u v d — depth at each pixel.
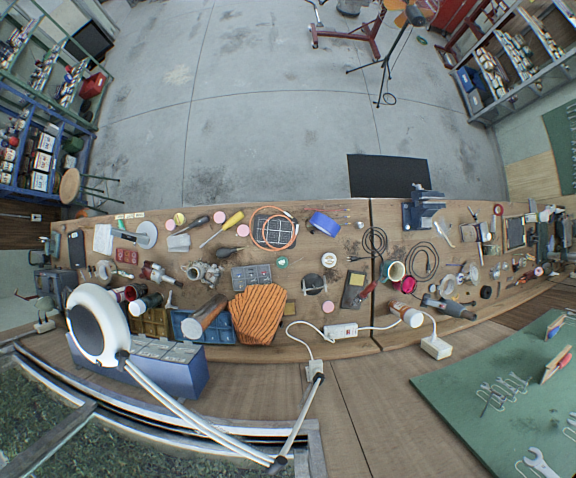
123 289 0.767
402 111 1.788
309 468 0.302
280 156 1.764
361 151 1.769
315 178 1.758
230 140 1.769
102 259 0.854
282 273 0.855
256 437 0.372
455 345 0.625
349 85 1.796
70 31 1.175
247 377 0.629
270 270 0.855
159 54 1.819
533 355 0.329
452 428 0.259
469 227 0.789
